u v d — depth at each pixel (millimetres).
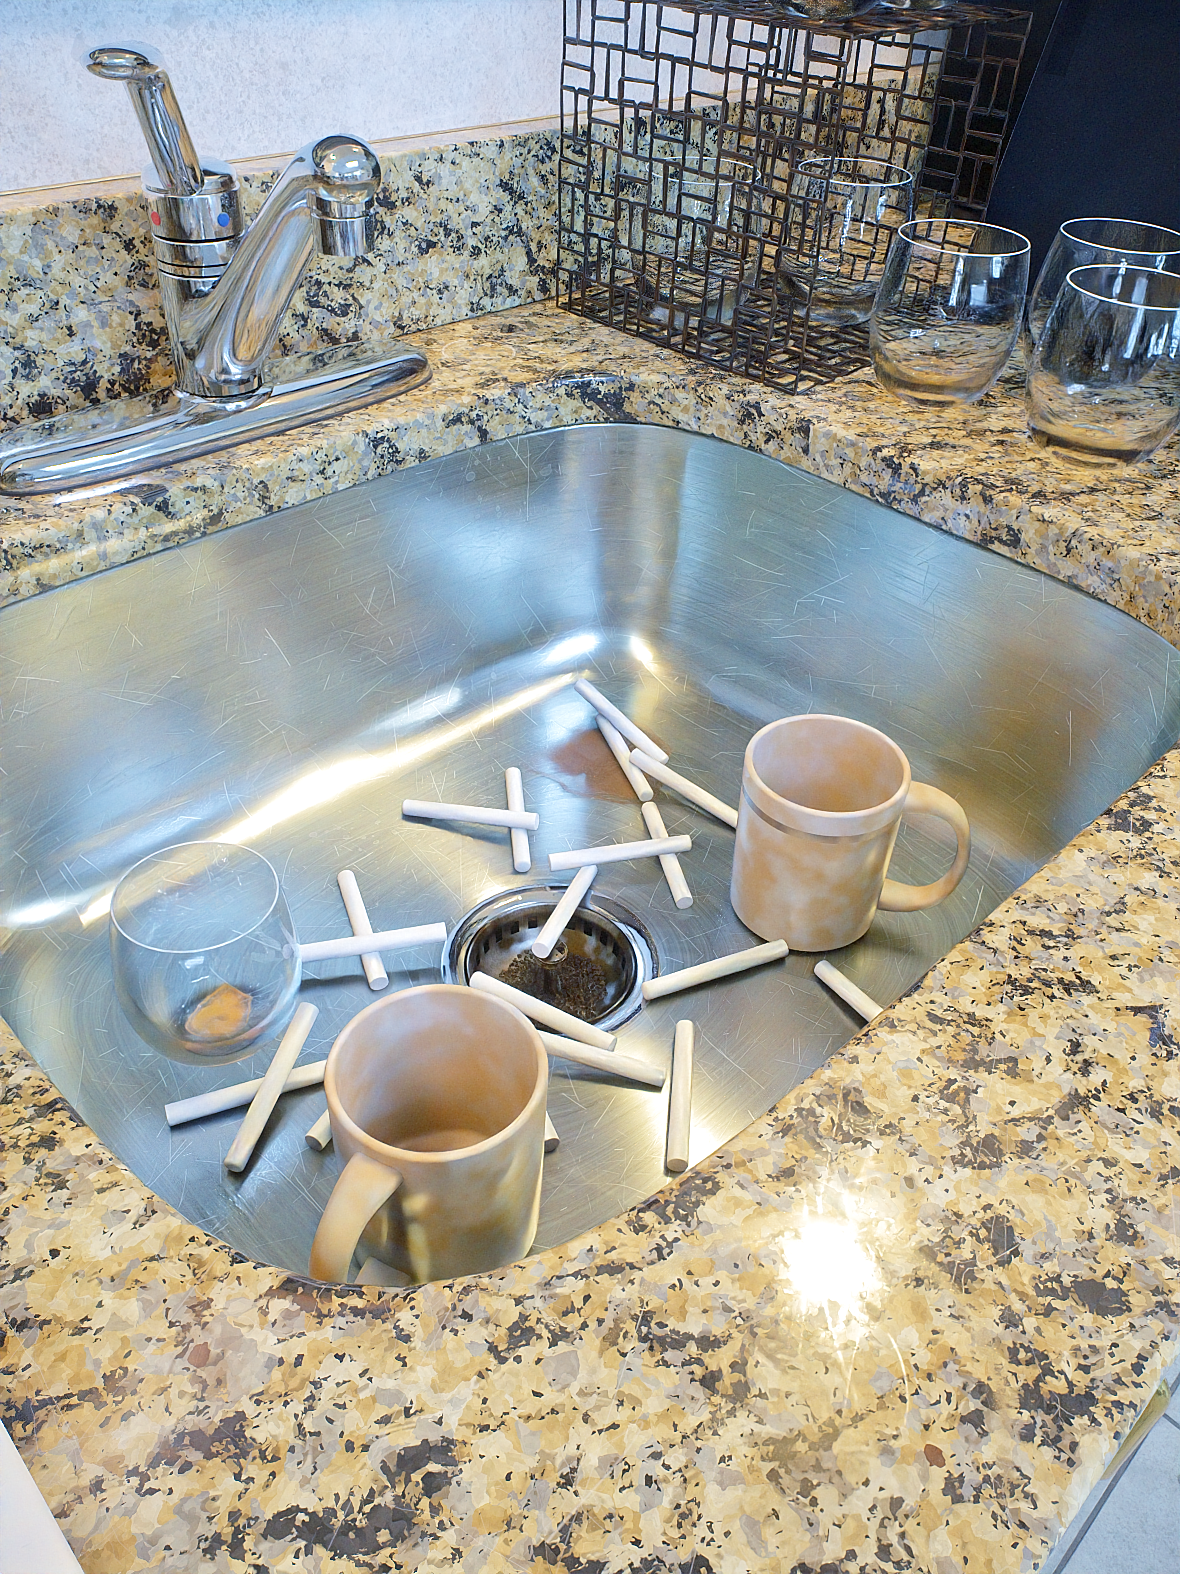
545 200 757
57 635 557
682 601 783
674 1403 248
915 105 976
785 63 600
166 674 610
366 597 681
